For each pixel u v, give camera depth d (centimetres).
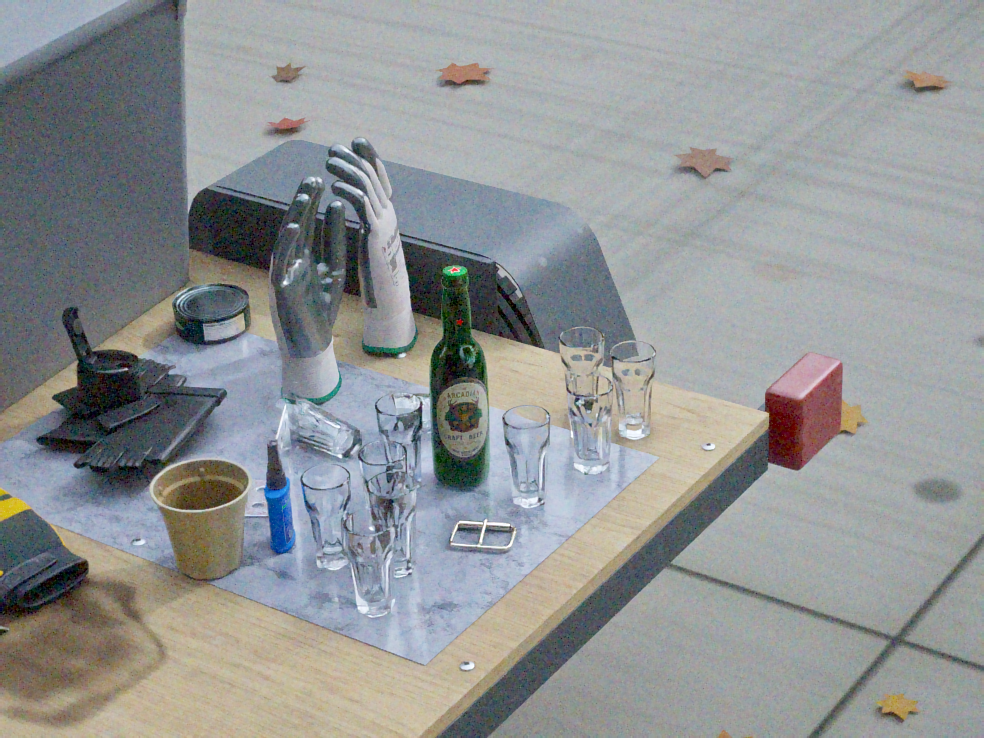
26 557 212.7
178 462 232.1
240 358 250.5
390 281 244.6
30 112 233.0
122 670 202.1
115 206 250.1
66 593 212.7
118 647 204.9
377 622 206.5
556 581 211.0
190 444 235.1
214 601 210.7
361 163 240.8
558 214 258.6
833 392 241.5
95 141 243.8
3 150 230.9
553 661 209.2
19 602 208.9
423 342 251.8
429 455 231.1
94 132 243.2
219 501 217.0
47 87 233.9
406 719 194.3
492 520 220.2
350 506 223.5
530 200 261.4
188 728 194.5
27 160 234.7
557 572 212.2
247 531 220.5
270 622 207.4
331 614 207.9
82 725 195.5
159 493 213.5
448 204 261.5
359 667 200.9
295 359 237.6
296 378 239.0
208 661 202.7
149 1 243.0
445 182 266.7
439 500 223.7
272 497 213.8
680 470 226.6
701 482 225.9
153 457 226.2
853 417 305.5
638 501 222.1
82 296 249.2
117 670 202.1
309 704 196.7
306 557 216.1
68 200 242.5
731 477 231.5
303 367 238.3
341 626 206.2
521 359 247.5
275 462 213.6
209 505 217.3
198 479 216.4
